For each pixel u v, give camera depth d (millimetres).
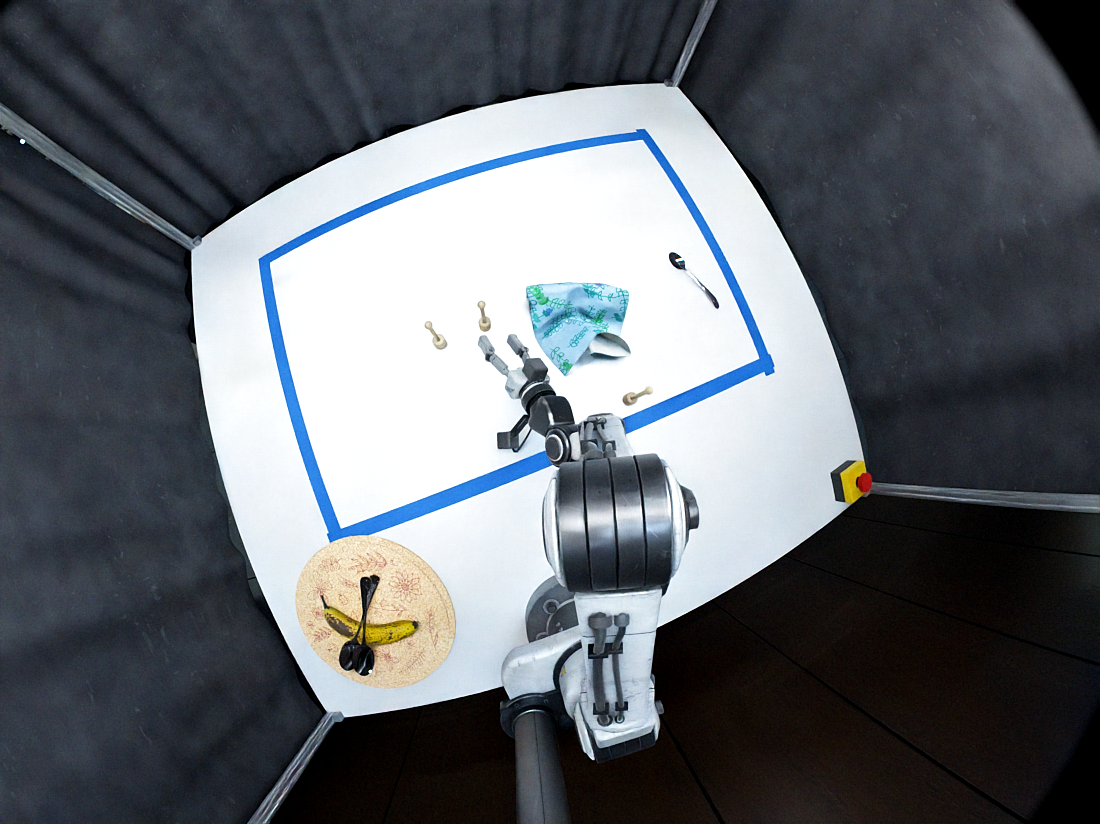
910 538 831
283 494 606
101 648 224
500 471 611
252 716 414
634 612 175
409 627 559
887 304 452
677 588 599
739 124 581
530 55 558
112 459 354
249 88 377
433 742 964
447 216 638
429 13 387
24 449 191
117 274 399
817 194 501
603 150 650
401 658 581
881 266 441
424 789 735
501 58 549
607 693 215
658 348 624
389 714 1180
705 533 605
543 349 619
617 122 656
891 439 538
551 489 175
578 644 412
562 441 418
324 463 610
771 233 642
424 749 931
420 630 584
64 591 204
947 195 230
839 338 614
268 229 638
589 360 612
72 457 276
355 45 405
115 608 272
